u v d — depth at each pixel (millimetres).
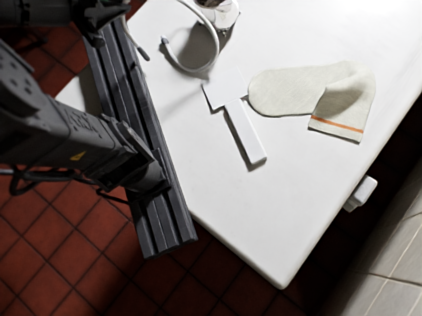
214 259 1410
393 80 659
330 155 626
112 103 650
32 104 238
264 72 679
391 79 660
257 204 610
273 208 606
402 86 654
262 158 623
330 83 662
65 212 1511
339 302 946
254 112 661
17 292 1429
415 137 1496
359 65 665
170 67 702
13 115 232
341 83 626
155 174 561
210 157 641
